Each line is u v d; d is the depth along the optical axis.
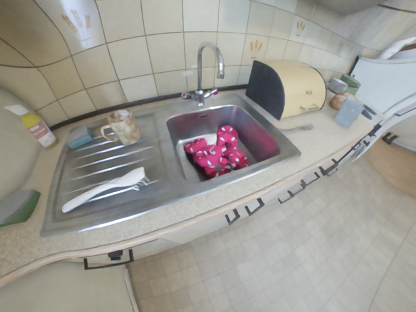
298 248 0.892
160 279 0.762
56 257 0.190
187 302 0.673
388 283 0.666
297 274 0.764
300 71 0.530
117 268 0.684
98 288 0.431
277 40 0.586
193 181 0.509
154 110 0.562
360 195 1.155
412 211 0.996
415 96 0.645
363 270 0.697
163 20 0.390
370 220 0.946
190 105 0.593
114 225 0.263
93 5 0.261
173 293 0.707
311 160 0.402
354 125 0.573
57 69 0.334
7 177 0.265
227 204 0.308
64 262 0.339
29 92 0.327
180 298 0.688
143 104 0.601
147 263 0.823
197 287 0.743
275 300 0.658
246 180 0.351
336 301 0.602
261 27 0.514
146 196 0.316
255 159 0.584
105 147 0.421
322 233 0.949
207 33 0.477
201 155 0.482
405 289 0.662
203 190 0.325
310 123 0.523
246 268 0.824
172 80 0.579
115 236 0.248
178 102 0.607
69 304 0.309
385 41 0.819
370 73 0.780
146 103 0.607
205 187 0.332
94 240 0.236
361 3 0.437
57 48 0.290
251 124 0.559
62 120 0.483
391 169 1.396
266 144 0.501
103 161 0.382
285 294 0.677
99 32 0.329
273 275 0.781
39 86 0.332
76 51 0.332
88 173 0.351
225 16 0.442
